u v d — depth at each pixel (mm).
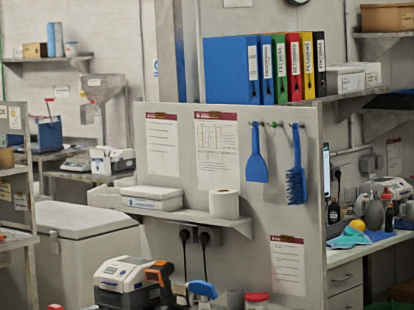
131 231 5910
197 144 3814
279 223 3586
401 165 6051
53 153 8790
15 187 5530
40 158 8606
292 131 3443
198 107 3790
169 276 3908
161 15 4652
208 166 3788
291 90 4759
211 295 3131
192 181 3856
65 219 5916
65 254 5697
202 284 3139
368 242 4689
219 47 4623
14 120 5464
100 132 9124
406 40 6049
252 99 4554
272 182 3587
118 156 8346
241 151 3670
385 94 5851
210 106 3748
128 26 8717
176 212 3830
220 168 3748
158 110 3936
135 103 4020
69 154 8834
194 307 3832
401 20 5477
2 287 6169
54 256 5769
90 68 9117
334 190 5565
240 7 4937
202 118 3781
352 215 5347
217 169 3759
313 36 4885
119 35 8807
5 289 6149
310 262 3509
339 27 5539
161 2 4642
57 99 9488
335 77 5041
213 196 3628
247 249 3704
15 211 5557
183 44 4653
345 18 5562
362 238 4773
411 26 5549
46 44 9285
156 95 8580
